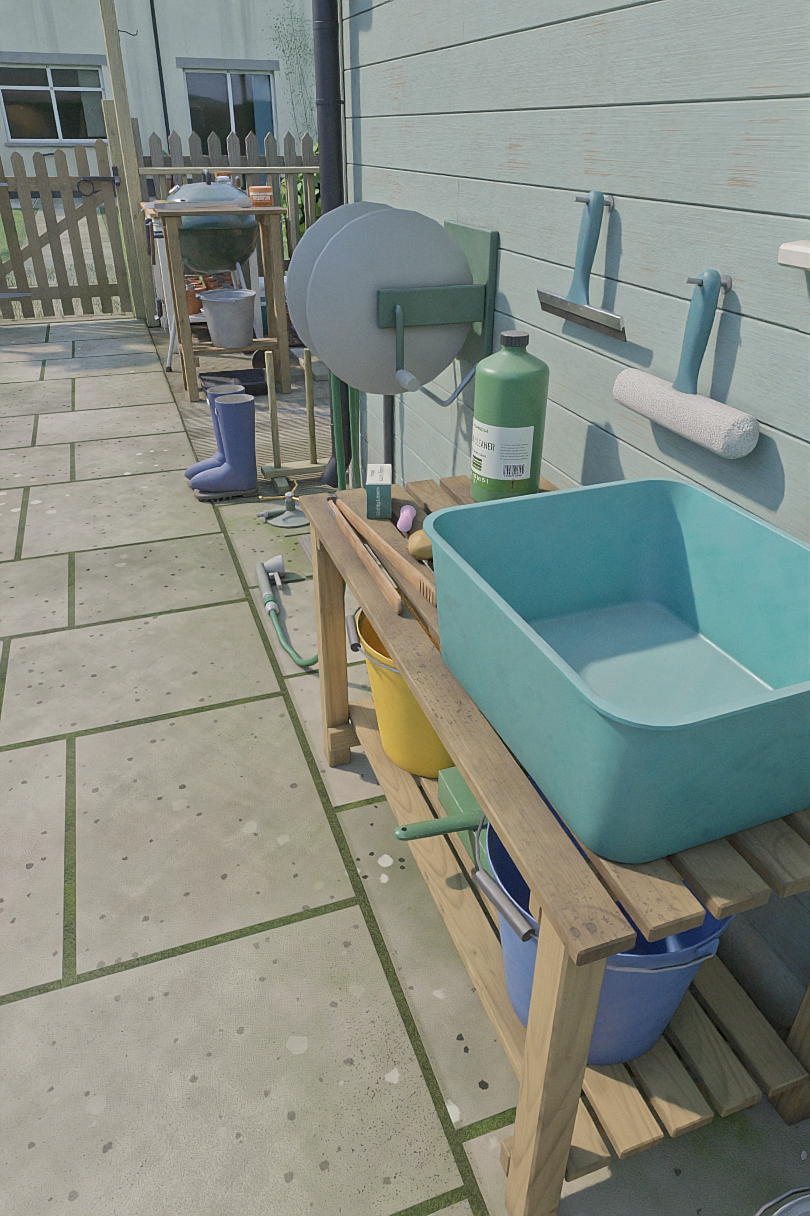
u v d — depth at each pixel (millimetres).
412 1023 1147
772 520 983
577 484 1405
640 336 1169
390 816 1493
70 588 2231
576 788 687
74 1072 1083
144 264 5039
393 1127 1026
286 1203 952
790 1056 987
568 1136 827
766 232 919
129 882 1358
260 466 3059
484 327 1608
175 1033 1131
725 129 951
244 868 1385
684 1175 980
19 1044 1116
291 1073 1084
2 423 3481
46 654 1948
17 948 1247
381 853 1416
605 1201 956
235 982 1199
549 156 1317
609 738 619
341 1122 1031
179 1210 945
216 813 1497
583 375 1328
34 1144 1006
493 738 834
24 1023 1143
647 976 848
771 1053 990
